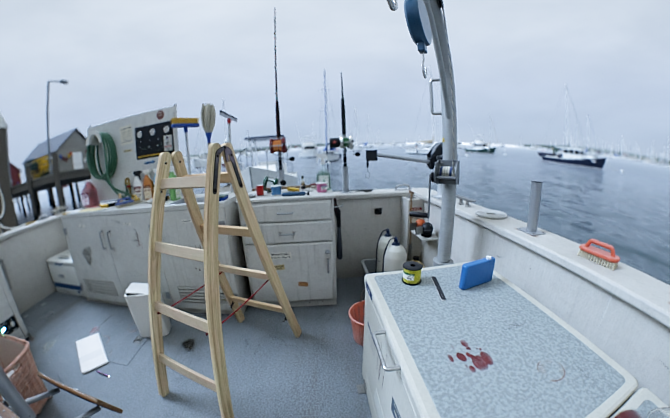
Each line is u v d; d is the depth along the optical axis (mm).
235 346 1379
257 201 1608
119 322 1454
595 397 256
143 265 1575
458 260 1442
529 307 642
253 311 1768
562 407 280
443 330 629
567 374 351
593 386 283
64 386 514
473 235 1275
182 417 824
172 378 1054
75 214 1450
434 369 495
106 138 1690
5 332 737
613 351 374
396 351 584
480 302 730
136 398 860
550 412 283
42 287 1515
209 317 804
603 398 241
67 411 607
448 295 803
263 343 1421
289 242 1682
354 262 2238
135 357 1148
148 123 1780
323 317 1689
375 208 2126
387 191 2137
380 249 1811
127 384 930
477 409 359
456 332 611
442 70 934
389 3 434
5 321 766
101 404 535
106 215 1473
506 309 663
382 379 726
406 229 2032
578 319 548
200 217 1227
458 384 436
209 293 811
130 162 1841
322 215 1647
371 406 895
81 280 1580
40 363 805
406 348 583
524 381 386
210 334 800
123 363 1073
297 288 1757
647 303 286
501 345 519
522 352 473
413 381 472
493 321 622
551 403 302
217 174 876
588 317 506
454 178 1051
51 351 945
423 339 607
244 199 1039
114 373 977
